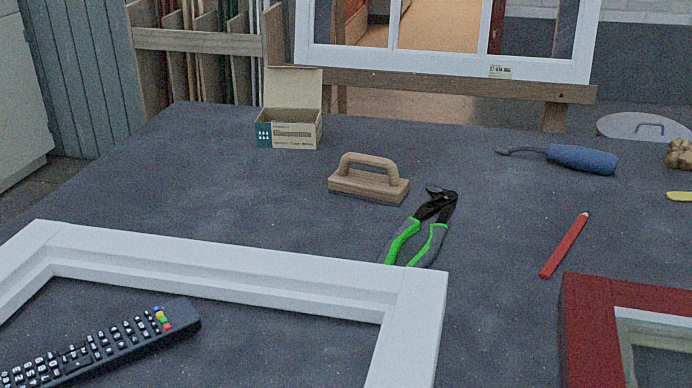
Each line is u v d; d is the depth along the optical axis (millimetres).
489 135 1078
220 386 583
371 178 894
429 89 2012
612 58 3518
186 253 696
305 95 1069
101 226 830
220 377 593
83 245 712
